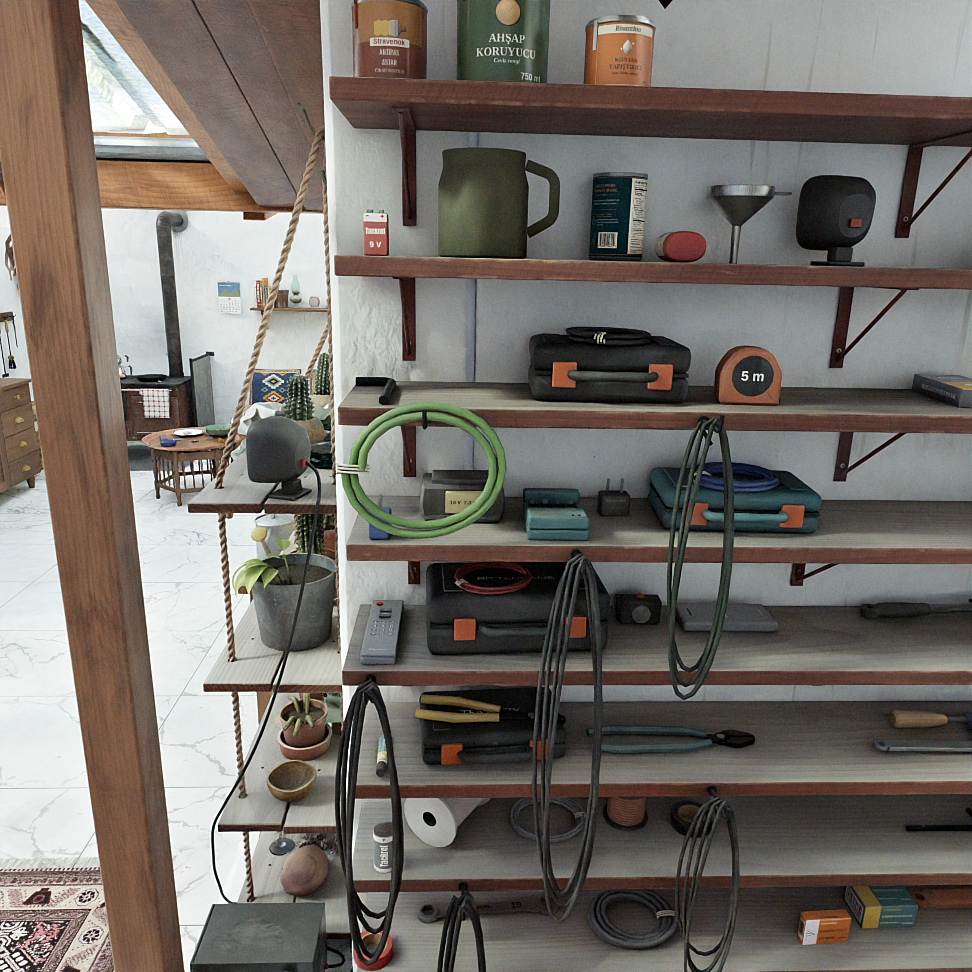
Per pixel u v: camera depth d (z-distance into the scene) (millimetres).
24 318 874
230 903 1474
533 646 1041
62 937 2149
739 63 1003
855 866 1138
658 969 1158
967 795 1296
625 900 1282
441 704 1138
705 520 1001
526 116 888
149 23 1232
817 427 930
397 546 949
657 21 986
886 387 1128
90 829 2561
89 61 1721
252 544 5075
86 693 1005
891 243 1072
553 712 967
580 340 951
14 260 860
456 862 1129
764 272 887
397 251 1048
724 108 831
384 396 911
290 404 1563
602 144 1023
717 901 1284
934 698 1277
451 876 1103
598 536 991
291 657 1453
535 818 1018
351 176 1019
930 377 1067
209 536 5199
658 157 1030
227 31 1241
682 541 914
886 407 975
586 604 1031
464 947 1188
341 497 1143
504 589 1026
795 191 1048
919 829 1208
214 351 7521
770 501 999
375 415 905
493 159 864
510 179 874
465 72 862
